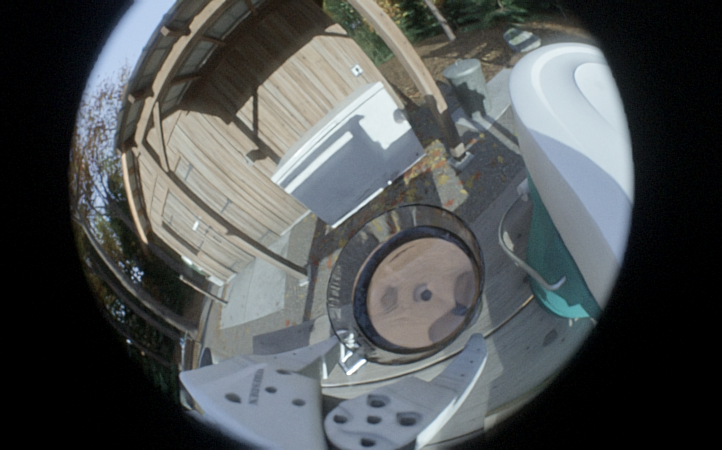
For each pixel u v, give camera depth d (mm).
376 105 1301
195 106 1471
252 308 1755
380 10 652
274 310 1492
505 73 1422
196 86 1333
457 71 1169
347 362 154
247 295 2071
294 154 1374
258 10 1108
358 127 1362
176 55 484
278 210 2383
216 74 1381
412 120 2127
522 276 116
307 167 1440
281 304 1502
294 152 1448
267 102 1712
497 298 124
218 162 1882
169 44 440
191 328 2369
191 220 2158
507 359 57
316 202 1612
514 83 59
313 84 1727
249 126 1787
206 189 1999
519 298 102
